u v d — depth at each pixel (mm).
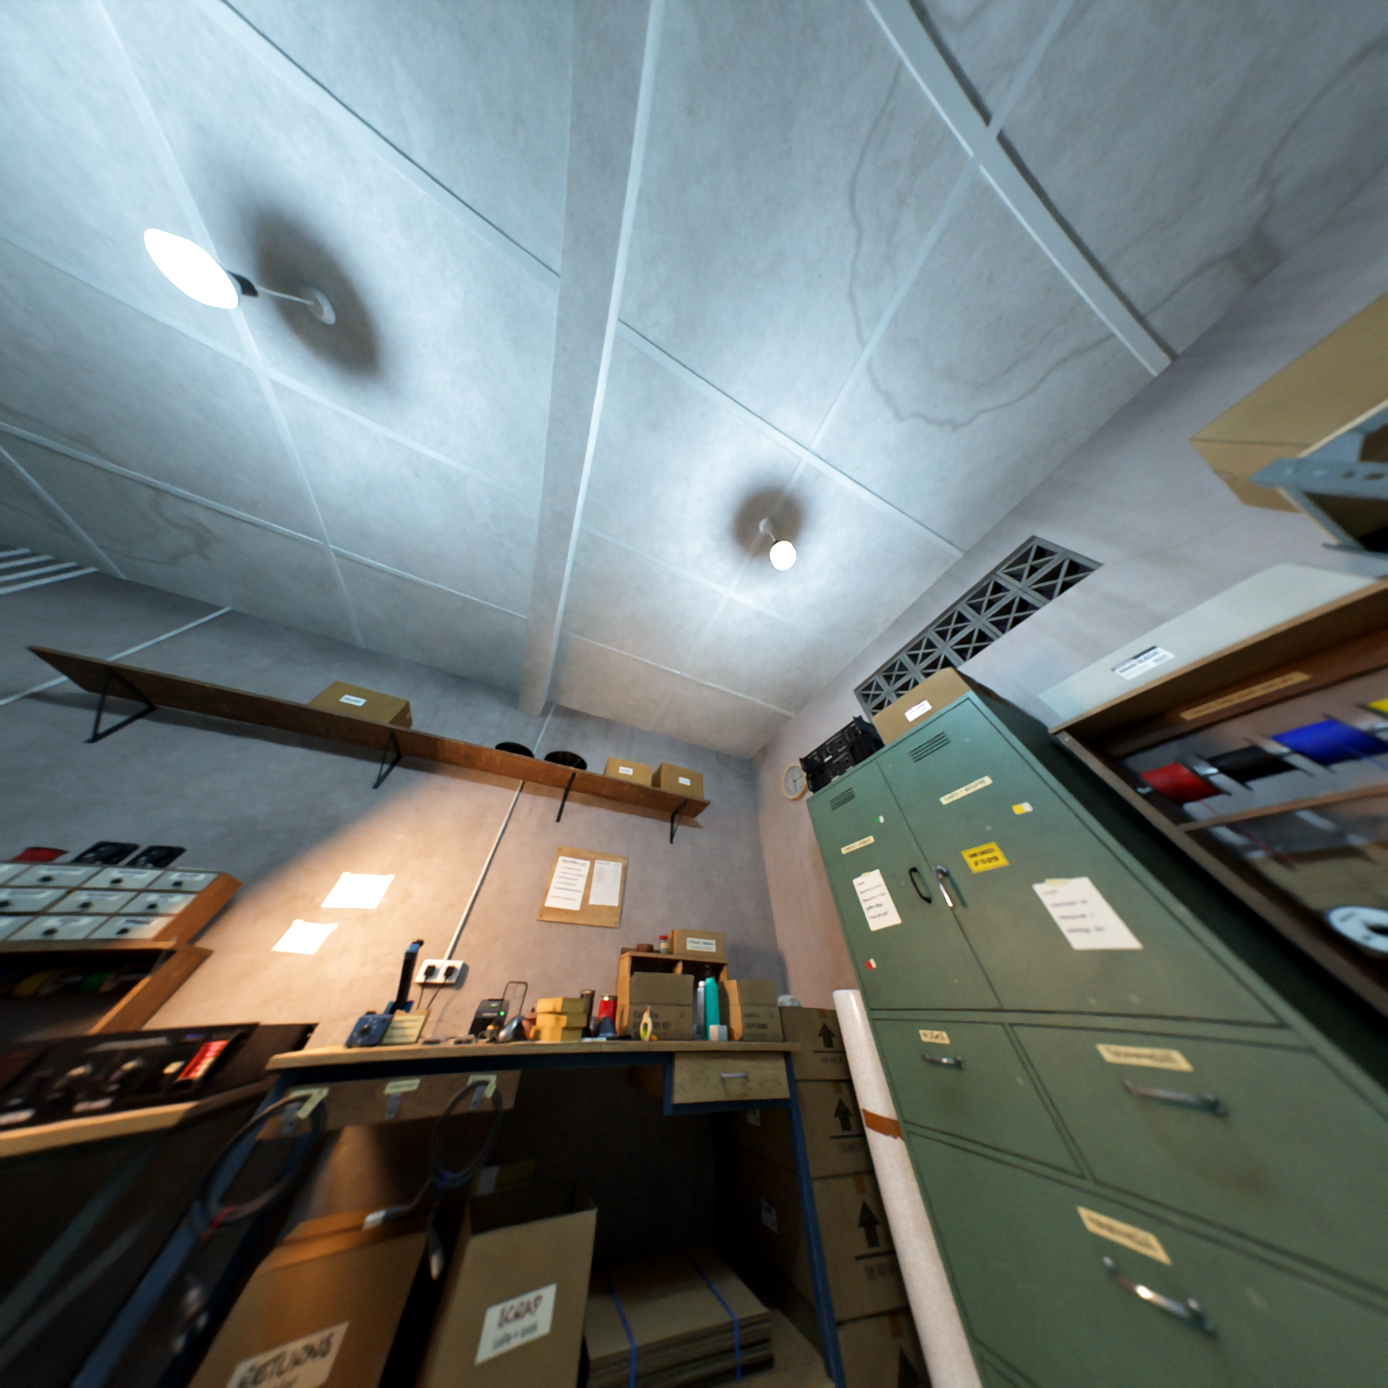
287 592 2371
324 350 1531
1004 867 1106
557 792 2590
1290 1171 680
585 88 1020
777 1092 1383
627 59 995
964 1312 972
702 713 3213
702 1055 1353
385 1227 1149
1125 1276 788
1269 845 1007
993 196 1247
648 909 2321
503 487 1866
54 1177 1182
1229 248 1352
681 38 1079
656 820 2794
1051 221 1281
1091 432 1689
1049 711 1494
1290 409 941
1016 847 1094
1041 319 1435
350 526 2044
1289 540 1137
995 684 1716
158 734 1896
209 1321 1103
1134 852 917
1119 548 1464
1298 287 1326
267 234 1341
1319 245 1328
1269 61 1151
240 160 1250
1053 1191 880
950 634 2057
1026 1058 961
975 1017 1072
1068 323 1446
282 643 2467
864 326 1436
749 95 1127
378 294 1414
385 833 1993
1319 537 1099
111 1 1126
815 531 2008
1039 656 1587
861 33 1077
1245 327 1392
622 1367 1000
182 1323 750
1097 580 1491
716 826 3010
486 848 2152
